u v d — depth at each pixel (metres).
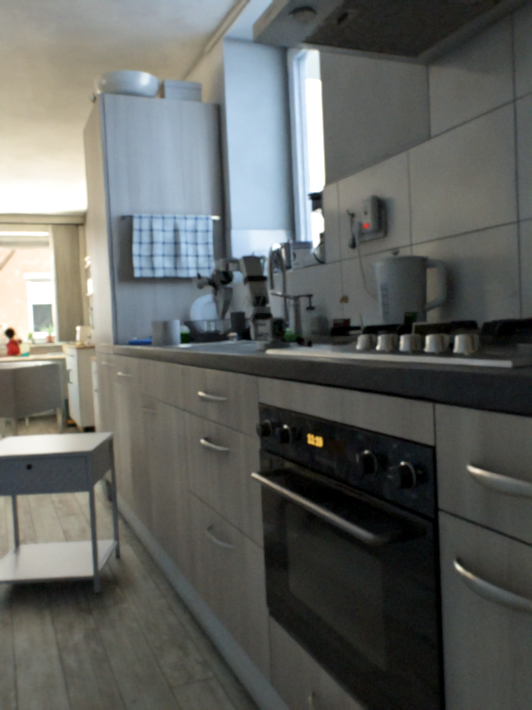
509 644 0.724
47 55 3.316
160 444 2.258
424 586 0.856
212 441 1.699
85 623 2.184
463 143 1.588
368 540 0.887
